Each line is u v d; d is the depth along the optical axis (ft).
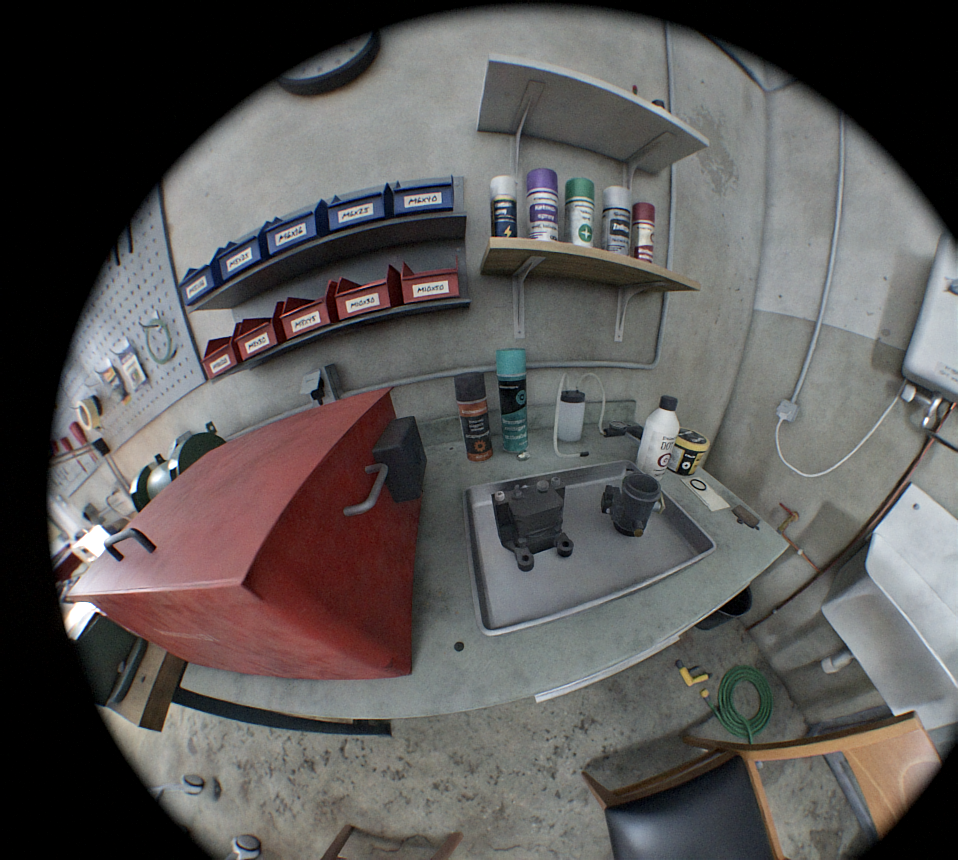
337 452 0.498
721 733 1.702
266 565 0.226
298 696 0.453
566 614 0.726
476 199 0.901
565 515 1.274
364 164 0.462
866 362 0.838
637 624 0.794
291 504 0.300
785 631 2.093
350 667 0.451
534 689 0.627
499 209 0.823
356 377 1.453
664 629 0.764
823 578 1.633
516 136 0.575
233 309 0.645
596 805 1.307
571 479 1.455
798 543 2.022
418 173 0.649
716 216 1.102
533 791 1.494
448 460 1.776
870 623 0.633
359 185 0.562
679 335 1.986
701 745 1.410
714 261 1.457
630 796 0.887
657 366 2.174
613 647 0.732
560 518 0.981
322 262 0.791
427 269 1.154
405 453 0.776
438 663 0.679
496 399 1.969
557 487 1.024
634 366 2.051
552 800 1.398
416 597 0.884
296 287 0.838
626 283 1.430
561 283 1.473
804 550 1.931
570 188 0.814
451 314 1.425
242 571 0.174
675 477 1.582
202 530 0.213
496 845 0.915
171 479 0.491
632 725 2.077
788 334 1.590
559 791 1.488
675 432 1.295
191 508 0.261
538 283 1.438
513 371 1.444
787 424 1.993
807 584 1.829
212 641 0.232
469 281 1.305
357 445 0.616
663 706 2.208
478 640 0.761
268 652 0.318
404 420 0.921
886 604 0.538
